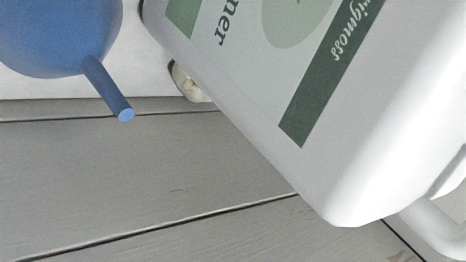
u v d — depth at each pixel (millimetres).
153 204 287
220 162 352
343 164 197
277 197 343
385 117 181
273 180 359
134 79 367
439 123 180
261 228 306
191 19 272
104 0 277
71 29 253
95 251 242
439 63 164
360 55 187
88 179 285
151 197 292
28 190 260
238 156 369
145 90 381
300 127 213
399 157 185
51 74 281
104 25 271
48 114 323
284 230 313
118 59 346
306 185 214
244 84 241
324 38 199
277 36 220
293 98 215
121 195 283
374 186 194
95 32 261
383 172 190
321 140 205
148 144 337
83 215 259
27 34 256
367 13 182
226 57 250
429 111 173
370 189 195
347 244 326
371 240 341
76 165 291
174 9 285
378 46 180
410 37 170
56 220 250
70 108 339
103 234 253
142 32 343
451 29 159
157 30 304
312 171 210
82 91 346
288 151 221
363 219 207
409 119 176
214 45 258
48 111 326
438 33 162
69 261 231
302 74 210
